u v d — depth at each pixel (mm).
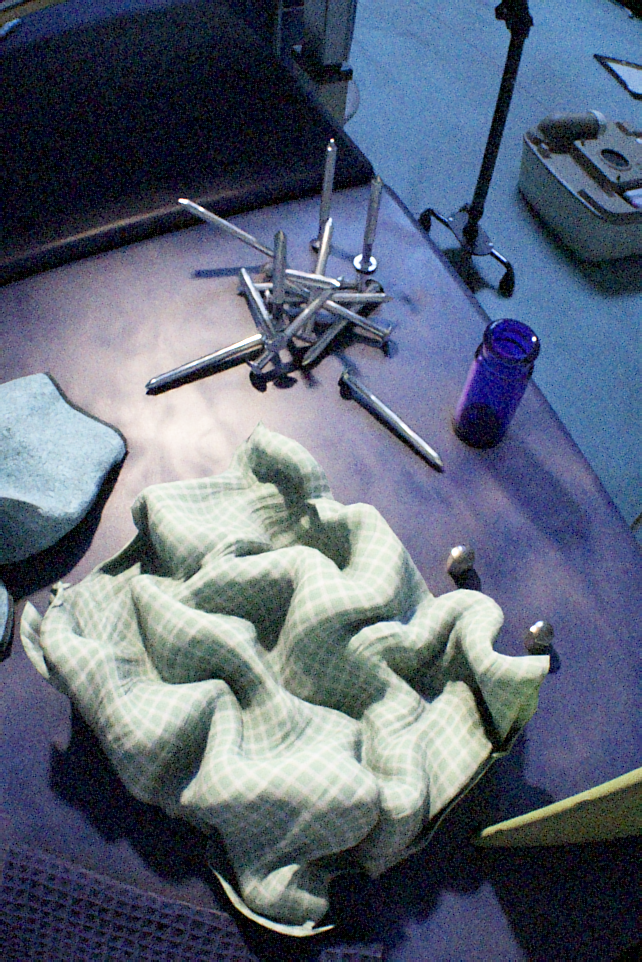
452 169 1866
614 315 1649
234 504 434
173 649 373
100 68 709
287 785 320
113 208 593
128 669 375
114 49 732
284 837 324
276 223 589
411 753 357
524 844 360
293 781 320
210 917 339
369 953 334
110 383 507
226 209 608
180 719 347
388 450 492
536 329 1609
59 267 561
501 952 342
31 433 460
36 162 624
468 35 2294
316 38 853
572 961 333
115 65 712
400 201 614
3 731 392
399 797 340
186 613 373
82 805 376
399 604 395
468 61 2183
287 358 524
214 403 503
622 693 419
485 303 1636
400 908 357
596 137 1728
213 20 770
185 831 373
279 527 446
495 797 389
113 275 555
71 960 317
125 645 395
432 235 1733
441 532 466
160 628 378
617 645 434
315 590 384
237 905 327
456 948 344
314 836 325
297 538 447
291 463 429
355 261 568
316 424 499
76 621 378
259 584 398
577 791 390
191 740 357
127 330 530
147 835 371
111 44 739
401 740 363
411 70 2118
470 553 443
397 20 2311
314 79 886
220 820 331
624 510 1403
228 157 630
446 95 2054
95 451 462
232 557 398
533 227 1775
